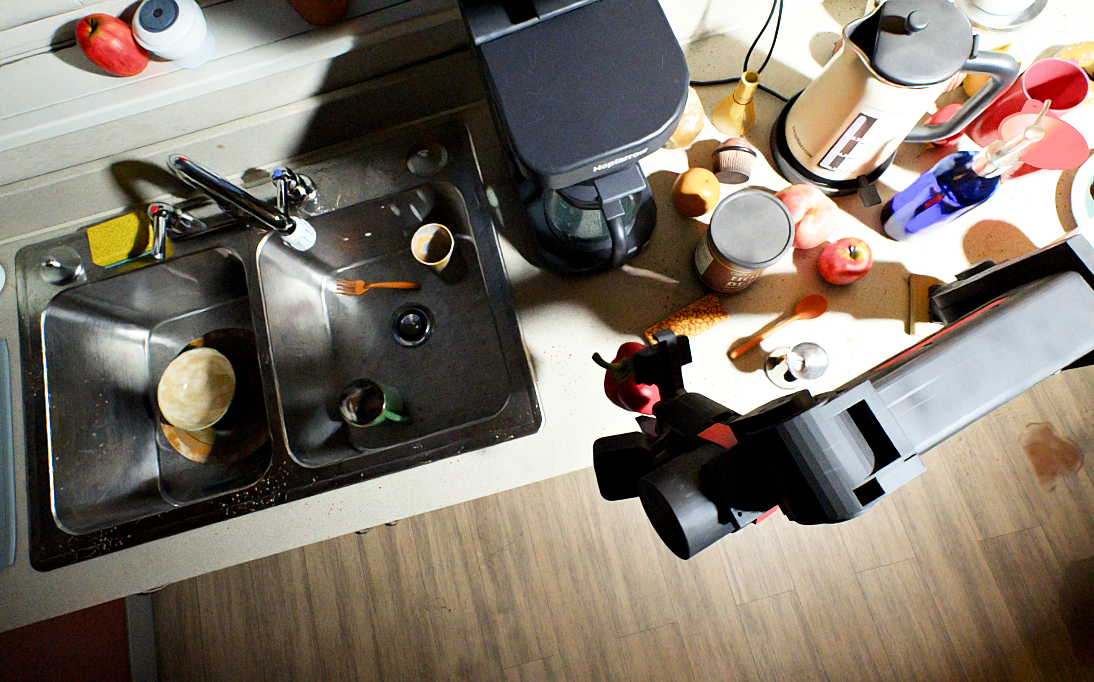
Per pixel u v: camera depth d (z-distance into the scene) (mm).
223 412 959
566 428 754
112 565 766
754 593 1516
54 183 791
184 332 1026
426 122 871
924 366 318
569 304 789
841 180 760
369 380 877
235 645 1602
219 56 680
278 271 892
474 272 1002
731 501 338
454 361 971
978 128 774
